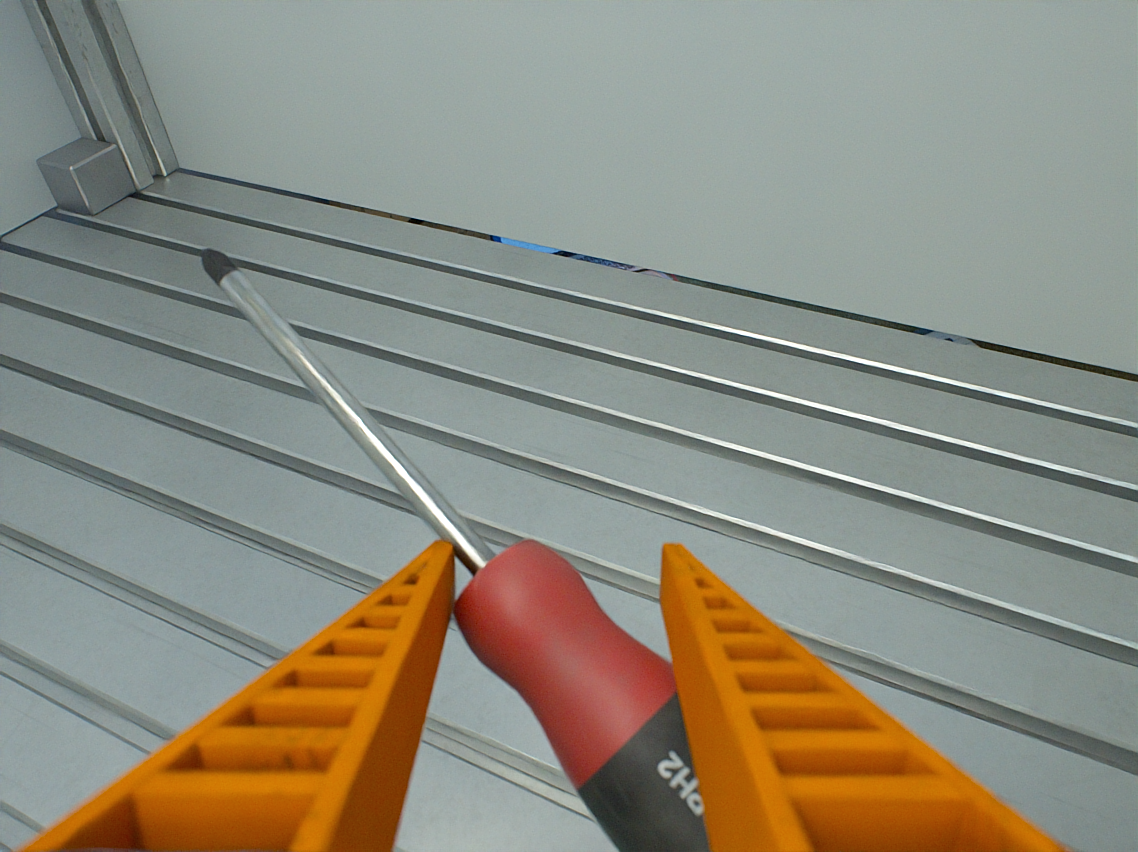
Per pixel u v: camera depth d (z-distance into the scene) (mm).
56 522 379
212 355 466
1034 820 268
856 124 406
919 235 426
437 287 507
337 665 114
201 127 604
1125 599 326
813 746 96
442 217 558
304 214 581
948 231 418
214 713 100
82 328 511
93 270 546
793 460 389
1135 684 300
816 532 357
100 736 301
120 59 576
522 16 445
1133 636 314
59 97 585
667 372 445
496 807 277
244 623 335
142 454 409
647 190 478
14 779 291
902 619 324
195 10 539
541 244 536
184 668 321
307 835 79
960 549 347
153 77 593
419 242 547
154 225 578
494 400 428
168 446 413
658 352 452
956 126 387
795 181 437
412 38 483
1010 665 308
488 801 279
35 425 428
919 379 432
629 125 458
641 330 467
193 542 367
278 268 532
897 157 407
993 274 422
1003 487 371
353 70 515
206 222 578
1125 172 369
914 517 361
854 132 408
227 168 619
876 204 426
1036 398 413
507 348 460
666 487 379
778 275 476
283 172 596
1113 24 338
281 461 414
